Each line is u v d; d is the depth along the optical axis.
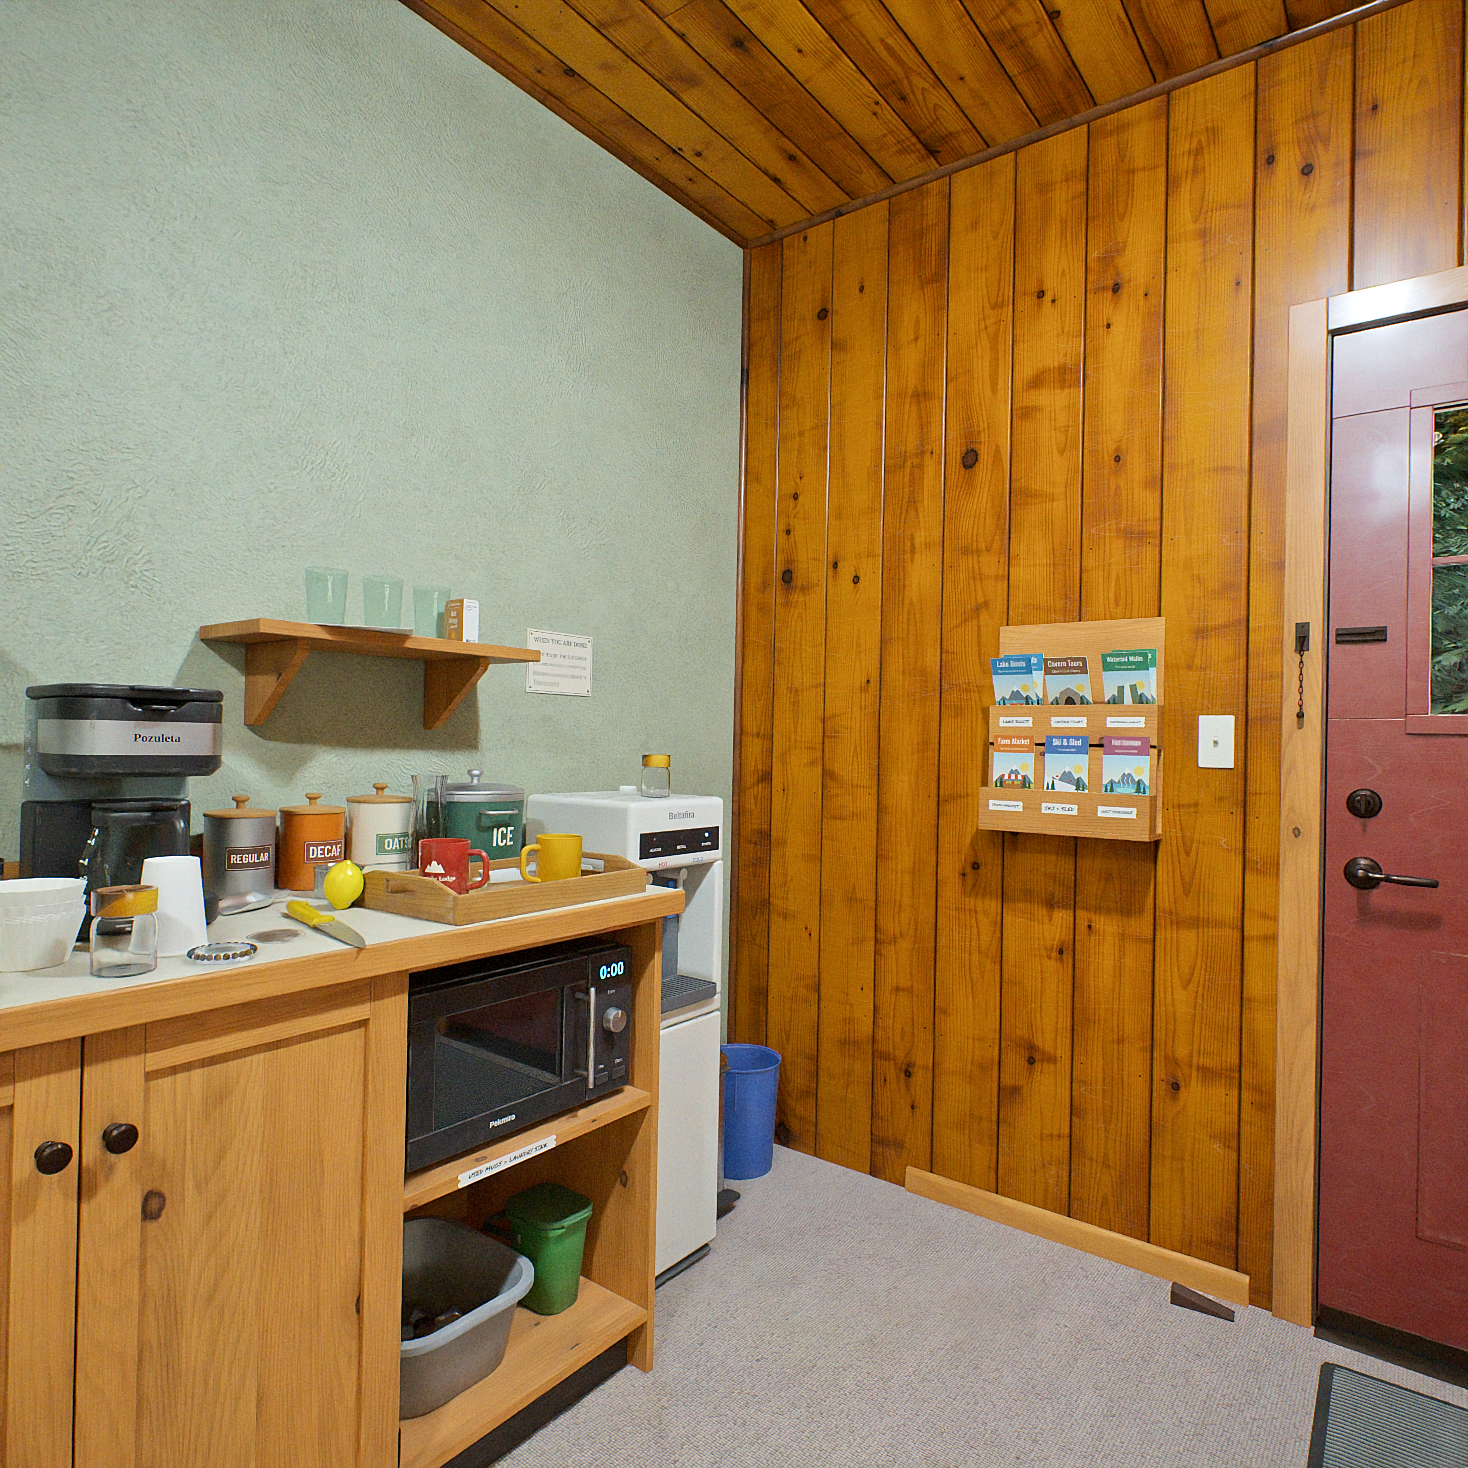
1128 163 2.169
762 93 2.176
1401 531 1.840
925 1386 1.705
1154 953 2.107
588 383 2.332
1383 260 1.866
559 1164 1.875
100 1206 0.996
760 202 2.618
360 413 1.844
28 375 1.410
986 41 2.008
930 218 2.475
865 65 2.080
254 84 1.672
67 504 1.453
